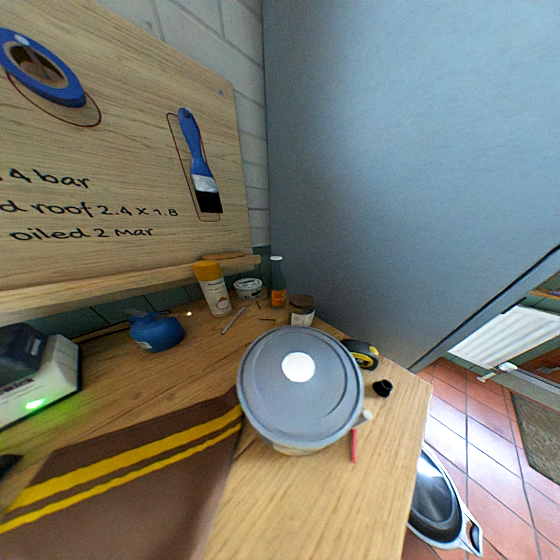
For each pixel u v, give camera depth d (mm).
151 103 254
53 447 175
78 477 154
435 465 526
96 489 147
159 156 288
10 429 188
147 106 253
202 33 260
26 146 206
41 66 181
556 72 134
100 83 218
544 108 143
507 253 190
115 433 186
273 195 465
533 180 160
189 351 303
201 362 281
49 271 269
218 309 395
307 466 165
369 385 248
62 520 132
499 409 803
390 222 268
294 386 165
